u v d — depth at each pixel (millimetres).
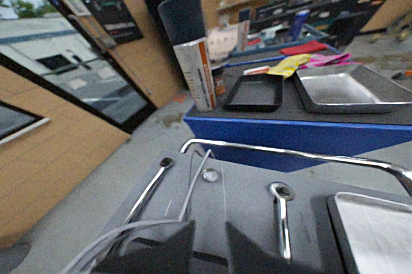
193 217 161
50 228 960
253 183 175
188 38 162
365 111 194
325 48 453
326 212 135
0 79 750
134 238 158
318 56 339
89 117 1219
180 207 174
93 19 1093
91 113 1228
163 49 1958
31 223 999
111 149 1500
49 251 838
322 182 157
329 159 199
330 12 1515
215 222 151
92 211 987
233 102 317
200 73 212
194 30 156
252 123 258
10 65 771
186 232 68
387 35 2287
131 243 144
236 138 362
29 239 933
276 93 295
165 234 154
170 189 197
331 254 113
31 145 915
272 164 523
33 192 974
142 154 1363
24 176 915
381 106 178
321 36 598
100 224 896
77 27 1011
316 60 335
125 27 1354
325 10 1511
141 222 134
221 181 188
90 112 1218
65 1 921
